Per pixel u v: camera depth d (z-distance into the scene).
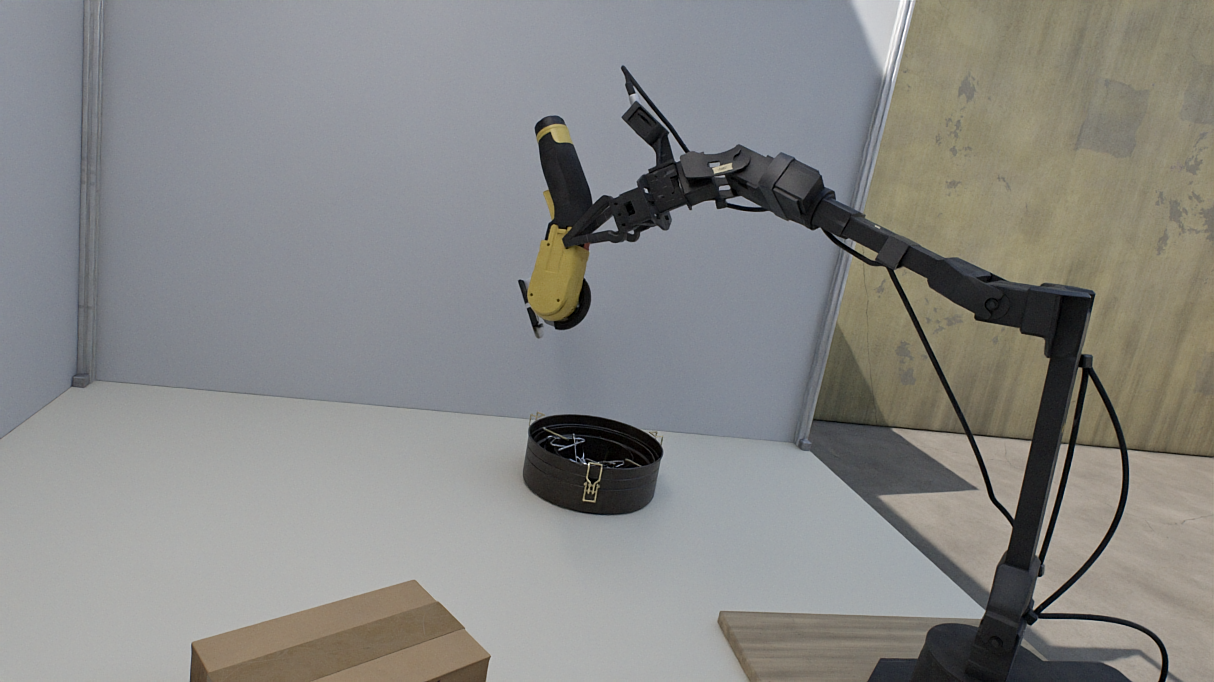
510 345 1.418
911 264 0.754
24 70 0.995
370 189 1.299
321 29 1.222
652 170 0.876
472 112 1.300
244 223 1.272
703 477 1.337
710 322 1.487
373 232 1.317
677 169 0.883
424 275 1.353
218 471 1.063
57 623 0.730
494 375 1.426
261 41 1.209
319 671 0.649
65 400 1.194
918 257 0.749
